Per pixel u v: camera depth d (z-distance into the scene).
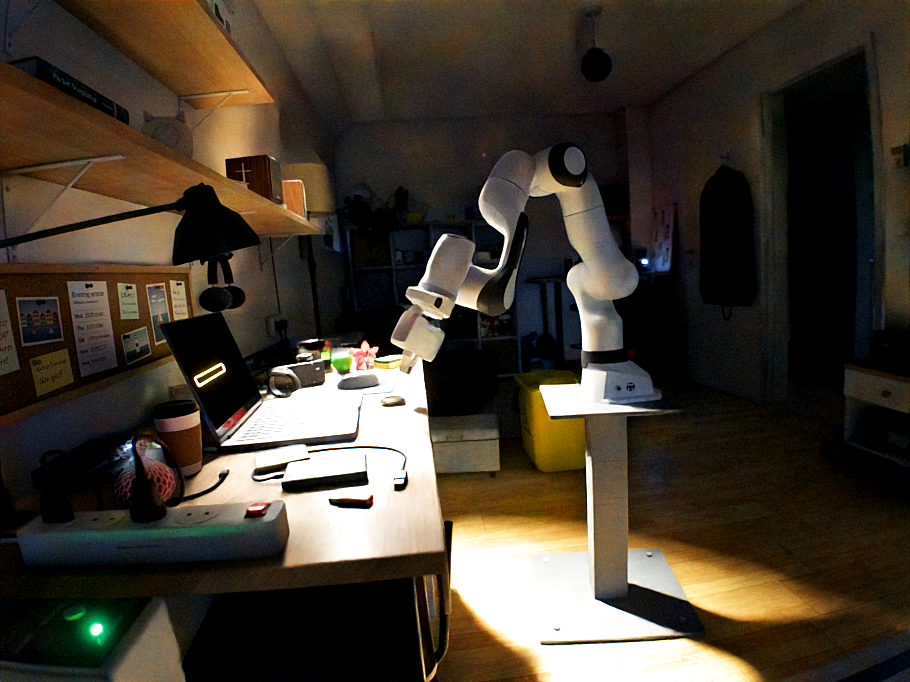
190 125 1.431
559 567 1.681
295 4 2.403
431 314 1.119
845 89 4.126
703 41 3.213
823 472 2.222
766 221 3.203
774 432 2.808
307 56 2.957
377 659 0.702
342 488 0.657
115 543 0.477
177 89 1.293
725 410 3.302
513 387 4.344
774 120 3.110
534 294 5.028
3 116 0.480
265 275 2.143
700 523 1.905
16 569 0.465
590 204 1.316
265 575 0.477
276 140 2.484
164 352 1.181
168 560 0.485
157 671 0.350
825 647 1.185
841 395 3.390
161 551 0.482
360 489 0.650
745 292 3.331
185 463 0.719
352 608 0.824
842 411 3.047
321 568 0.482
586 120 4.858
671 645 1.283
